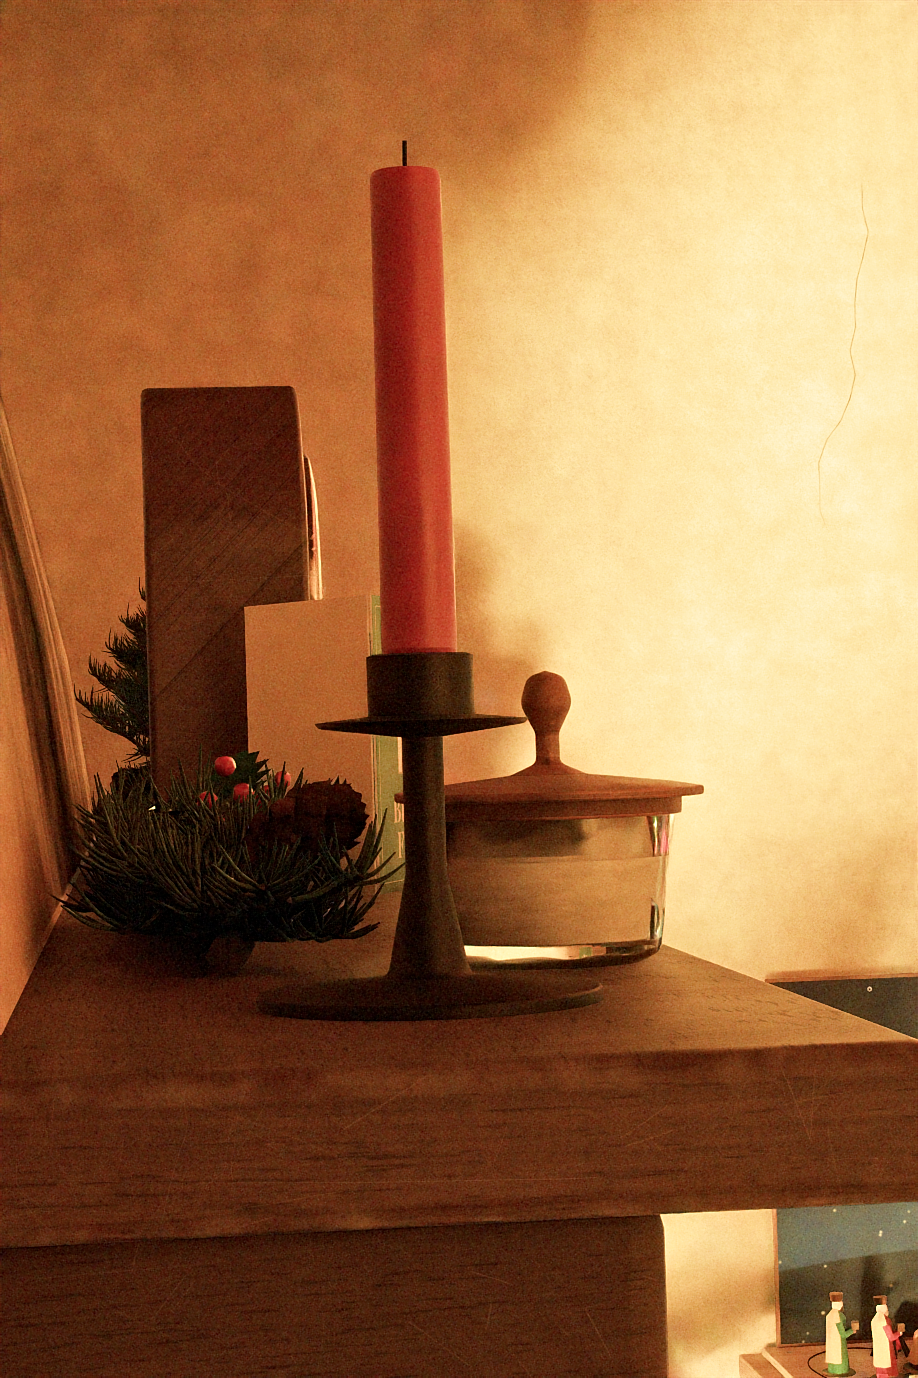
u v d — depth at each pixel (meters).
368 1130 0.641
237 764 1.095
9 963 0.828
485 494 3.898
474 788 0.891
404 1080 0.643
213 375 3.857
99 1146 0.634
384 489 0.790
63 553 3.828
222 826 0.967
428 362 0.788
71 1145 0.633
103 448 3.837
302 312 3.873
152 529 1.484
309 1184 0.639
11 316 3.826
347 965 0.935
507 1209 0.645
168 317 3.851
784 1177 0.652
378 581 3.878
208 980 0.892
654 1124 0.649
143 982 0.892
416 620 0.785
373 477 3.880
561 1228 0.697
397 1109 0.642
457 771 3.884
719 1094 0.651
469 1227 0.695
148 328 3.848
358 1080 0.643
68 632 3.826
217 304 3.859
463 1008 0.745
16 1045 0.712
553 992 0.765
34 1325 0.680
